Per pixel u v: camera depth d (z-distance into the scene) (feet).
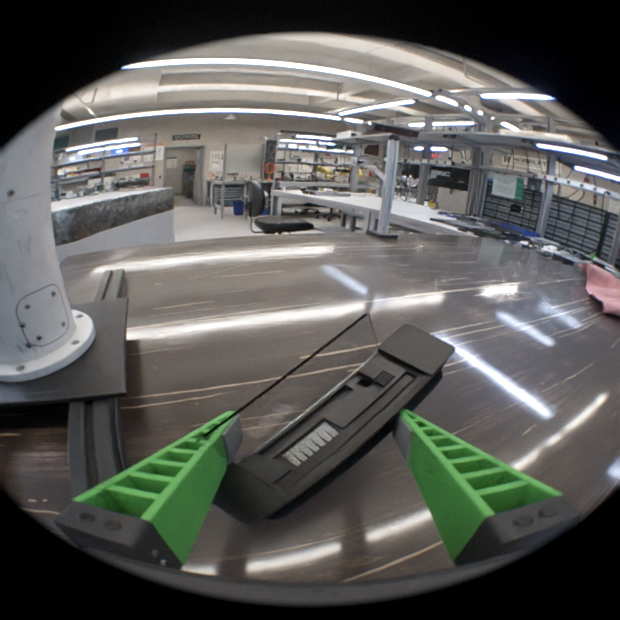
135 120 18.215
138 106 16.359
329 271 1.733
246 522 0.322
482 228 4.918
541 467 0.544
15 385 0.558
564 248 4.332
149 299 1.303
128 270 1.653
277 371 0.904
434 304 1.404
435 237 2.989
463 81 9.665
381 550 0.386
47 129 0.384
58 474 0.457
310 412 0.451
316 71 11.461
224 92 17.579
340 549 0.392
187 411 0.724
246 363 0.930
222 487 0.361
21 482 0.392
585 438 0.607
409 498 0.510
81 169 18.463
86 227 2.470
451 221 5.209
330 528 0.443
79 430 0.504
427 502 0.281
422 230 5.244
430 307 1.370
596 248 4.296
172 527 0.189
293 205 19.418
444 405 0.787
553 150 4.246
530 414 0.733
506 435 0.666
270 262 1.834
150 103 16.147
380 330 1.155
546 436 0.643
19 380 0.570
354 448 0.401
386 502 0.504
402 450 0.408
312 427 0.436
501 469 0.235
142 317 1.151
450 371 0.933
